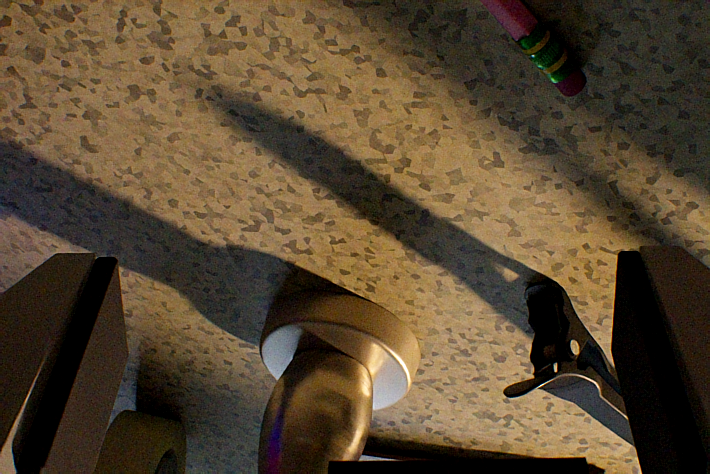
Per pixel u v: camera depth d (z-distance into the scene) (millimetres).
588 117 342
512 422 457
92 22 359
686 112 332
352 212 393
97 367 116
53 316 113
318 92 359
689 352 105
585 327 398
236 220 410
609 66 327
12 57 378
